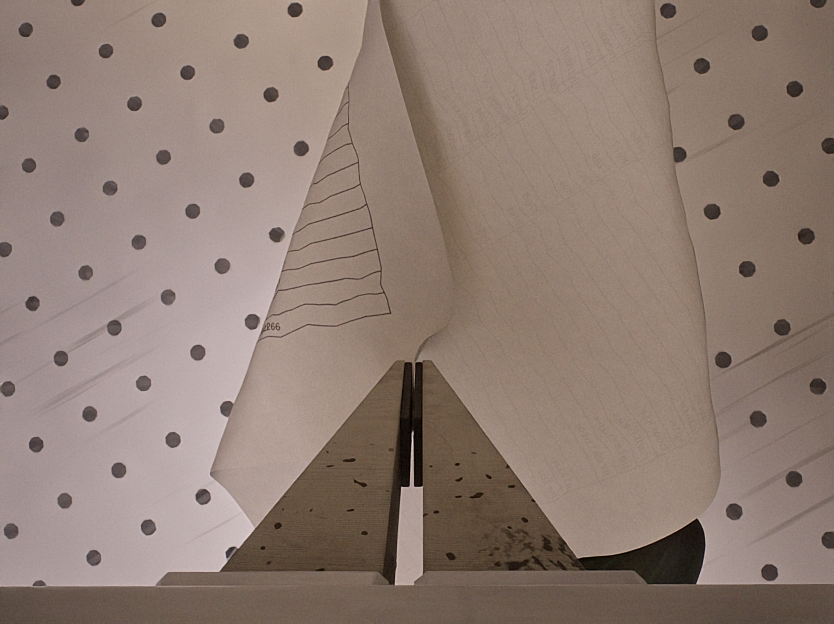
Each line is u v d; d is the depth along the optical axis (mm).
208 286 183
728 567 171
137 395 183
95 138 187
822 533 170
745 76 176
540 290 161
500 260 165
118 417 183
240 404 149
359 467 79
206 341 182
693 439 145
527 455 159
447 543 61
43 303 185
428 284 138
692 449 145
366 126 134
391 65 126
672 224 152
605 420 149
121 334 184
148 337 183
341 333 143
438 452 83
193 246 183
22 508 183
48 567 182
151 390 182
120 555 181
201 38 186
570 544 151
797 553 170
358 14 183
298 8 188
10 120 188
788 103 175
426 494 72
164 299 186
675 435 143
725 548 171
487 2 151
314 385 141
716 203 175
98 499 182
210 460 181
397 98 126
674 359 146
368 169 136
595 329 153
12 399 185
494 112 162
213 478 169
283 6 185
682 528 141
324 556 59
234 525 179
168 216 184
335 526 65
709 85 177
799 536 170
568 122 157
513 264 164
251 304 182
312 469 78
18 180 187
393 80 126
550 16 151
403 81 157
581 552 149
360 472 77
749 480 172
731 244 174
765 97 175
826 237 173
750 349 173
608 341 151
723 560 171
